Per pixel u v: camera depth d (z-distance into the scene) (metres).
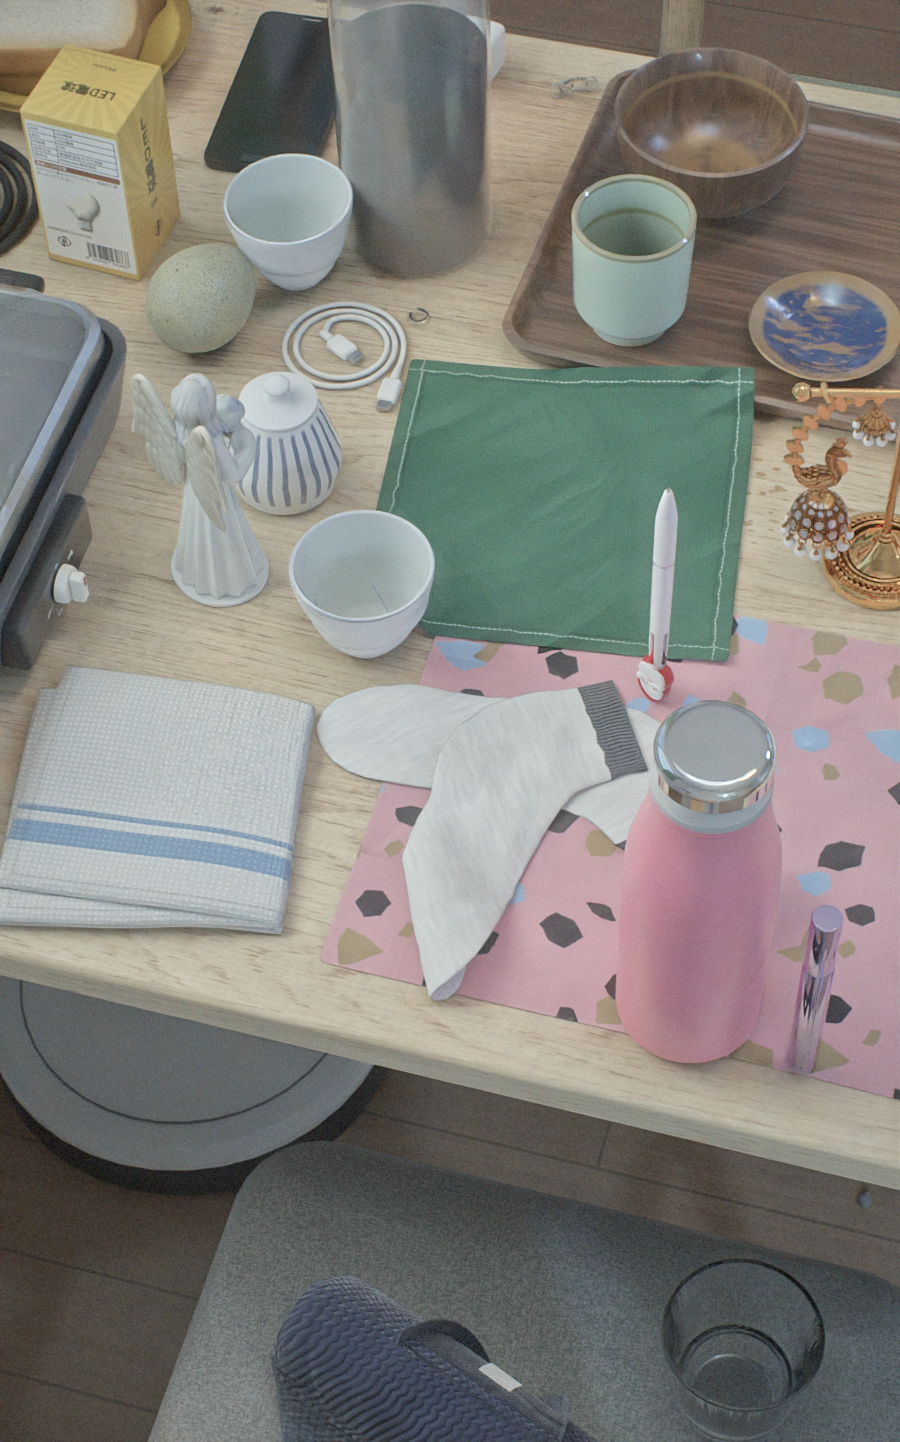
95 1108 1.983
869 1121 1.279
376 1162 1.560
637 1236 1.527
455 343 1.589
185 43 1.725
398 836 1.381
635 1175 2.034
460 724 1.418
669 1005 1.251
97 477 1.533
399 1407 1.311
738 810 1.135
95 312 1.611
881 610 1.462
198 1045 2.011
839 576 1.465
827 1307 1.497
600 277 1.523
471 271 1.624
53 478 1.451
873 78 2.766
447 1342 1.337
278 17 1.755
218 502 1.395
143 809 1.382
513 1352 1.483
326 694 1.437
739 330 1.583
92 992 1.352
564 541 1.495
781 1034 1.307
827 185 1.654
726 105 1.654
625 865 1.208
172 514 1.515
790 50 2.795
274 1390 1.473
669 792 1.137
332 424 1.501
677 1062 1.300
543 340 1.582
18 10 1.710
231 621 1.468
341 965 1.336
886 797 1.388
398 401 1.562
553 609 1.465
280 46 1.738
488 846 1.372
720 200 1.583
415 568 1.433
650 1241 1.525
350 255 1.635
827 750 1.406
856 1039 1.304
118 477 1.533
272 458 1.476
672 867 1.171
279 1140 1.969
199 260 1.552
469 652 1.451
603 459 1.530
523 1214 1.537
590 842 1.376
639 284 1.519
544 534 1.498
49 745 1.407
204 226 1.653
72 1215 2.026
